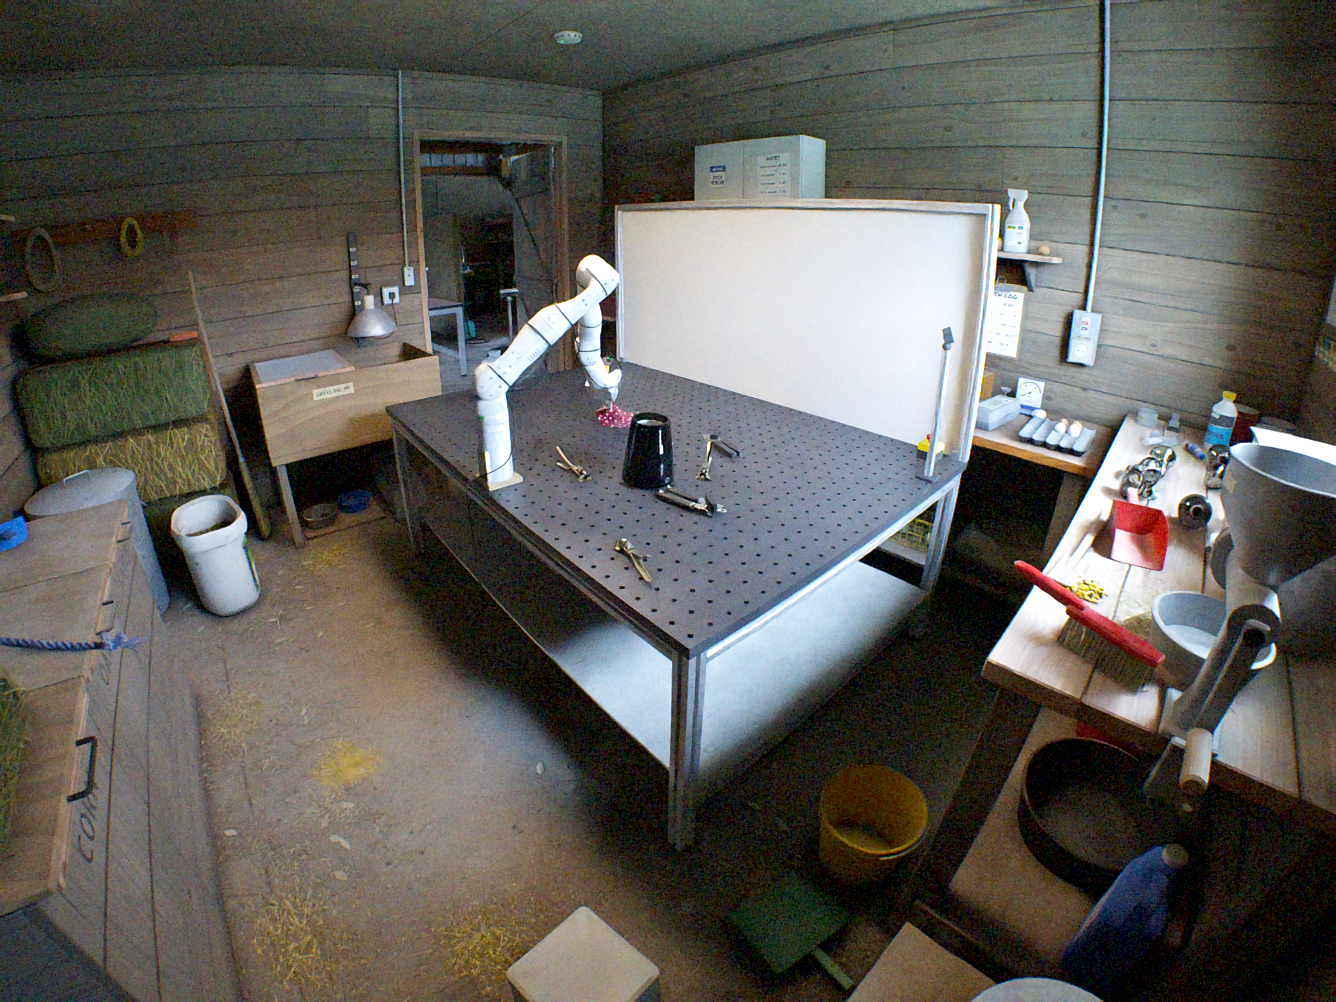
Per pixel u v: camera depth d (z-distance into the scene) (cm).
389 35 229.6
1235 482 47.2
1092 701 61.6
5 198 177.0
